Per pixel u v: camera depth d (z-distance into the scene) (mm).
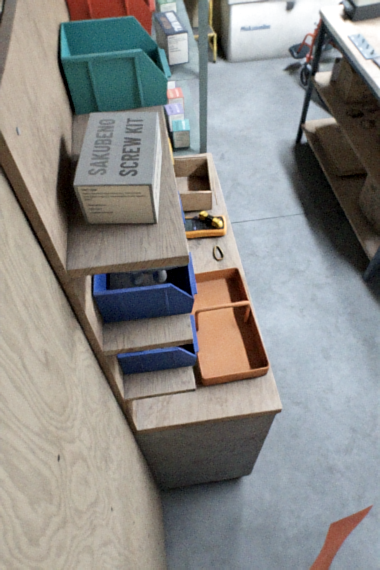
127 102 722
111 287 770
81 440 554
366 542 1684
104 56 653
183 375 919
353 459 1866
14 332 368
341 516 1736
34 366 408
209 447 1316
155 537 1344
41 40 565
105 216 551
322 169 2859
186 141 1844
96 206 537
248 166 3125
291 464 1860
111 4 845
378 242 2421
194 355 894
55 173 536
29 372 393
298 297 2398
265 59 4076
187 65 1613
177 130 1800
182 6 1936
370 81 2104
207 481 1757
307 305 2363
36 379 409
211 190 1492
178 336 718
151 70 686
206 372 1164
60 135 600
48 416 432
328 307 2352
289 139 3307
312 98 3647
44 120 517
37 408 402
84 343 645
